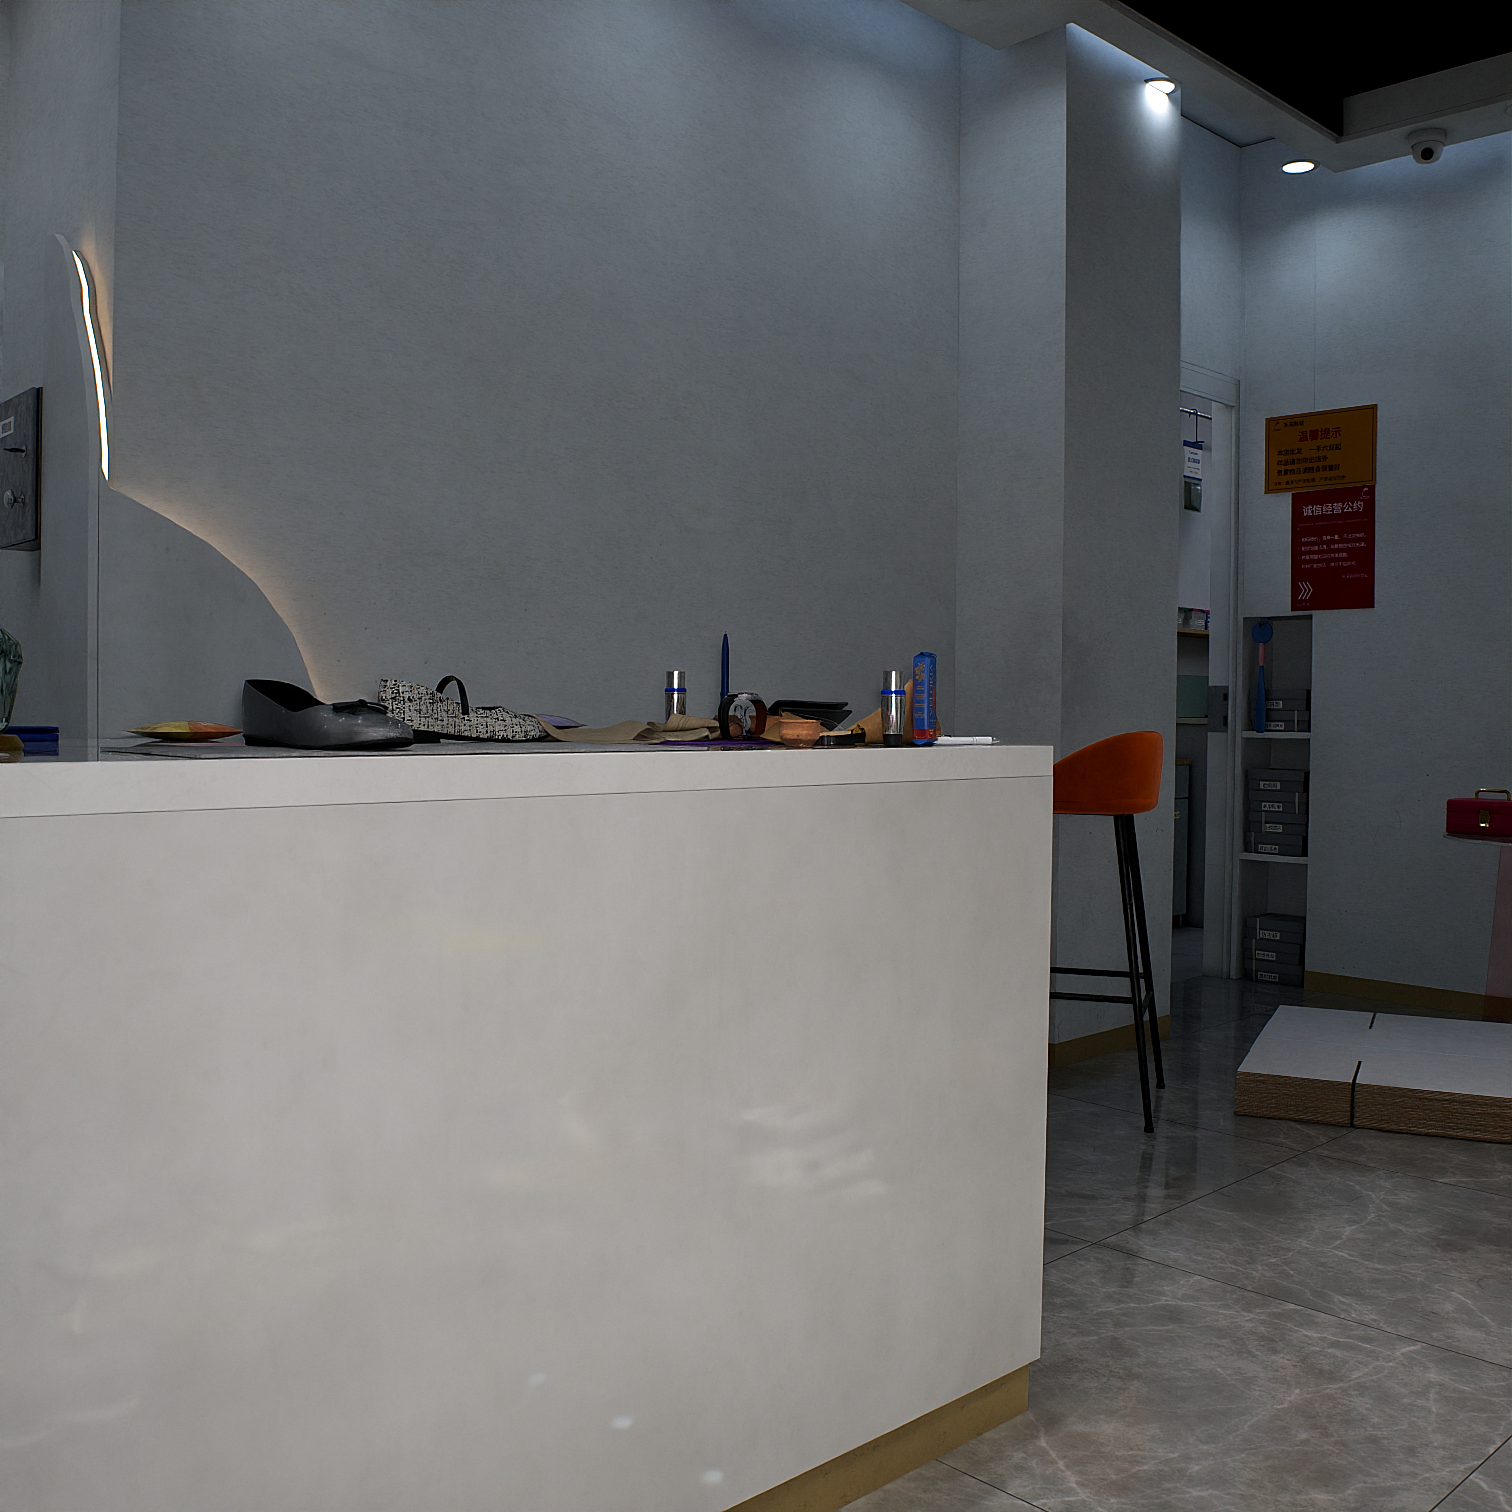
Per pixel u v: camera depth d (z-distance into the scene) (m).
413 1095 1.300
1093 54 3.914
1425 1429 1.903
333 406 2.840
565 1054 1.412
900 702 1.780
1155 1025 3.674
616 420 3.308
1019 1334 1.924
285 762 1.210
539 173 3.147
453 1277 1.332
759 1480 1.605
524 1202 1.383
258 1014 1.199
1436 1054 3.612
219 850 1.173
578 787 1.414
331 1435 1.251
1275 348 5.078
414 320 2.954
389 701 1.650
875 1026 1.712
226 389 2.692
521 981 1.375
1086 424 3.925
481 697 3.089
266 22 2.716
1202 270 4.992
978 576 4.072
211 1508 1.177
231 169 2.682
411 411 2.956
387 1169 1.284
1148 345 4.122
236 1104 1.188
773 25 3.601
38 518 2.660
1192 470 6.653
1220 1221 2.720
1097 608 3.980
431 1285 1.316
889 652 3.951
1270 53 4.172
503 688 3.125
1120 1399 2.004
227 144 2.675
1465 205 4.588
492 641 3.103
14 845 1.066
